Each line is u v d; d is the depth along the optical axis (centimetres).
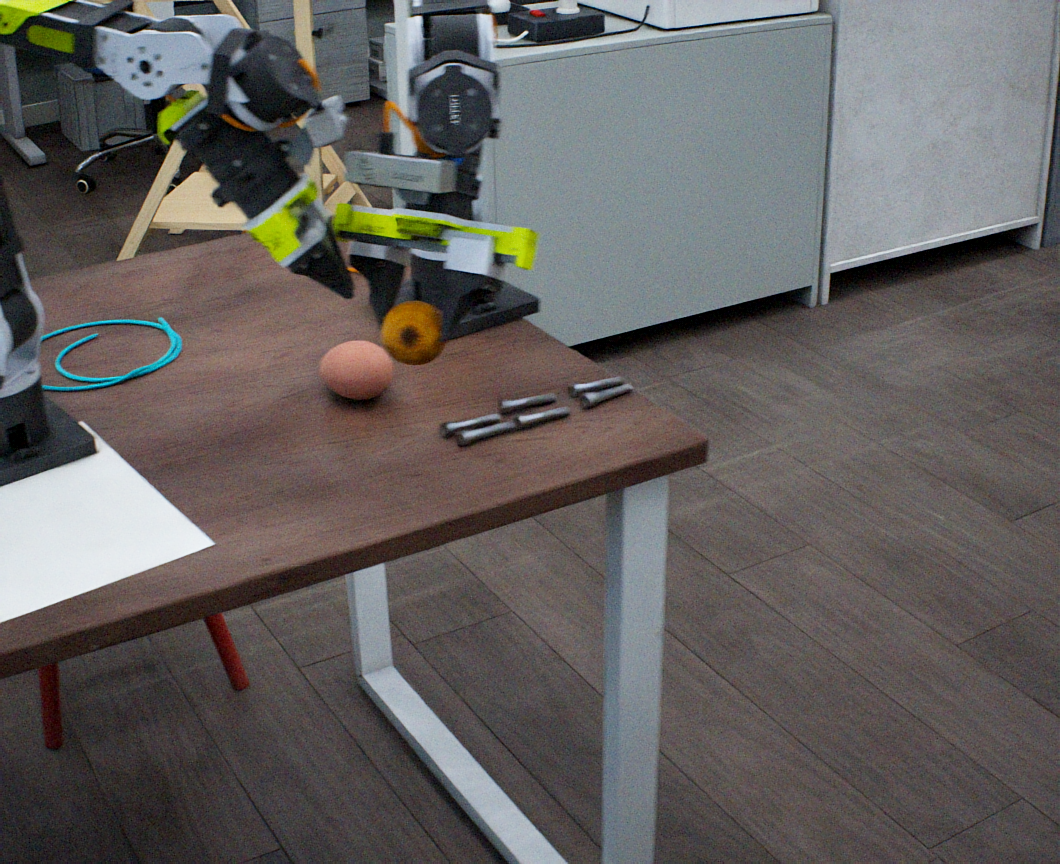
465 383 151.8
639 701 155.0
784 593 249.8
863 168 353.1
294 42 509.0
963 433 300.8
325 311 169.3
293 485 133.3
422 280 164.0
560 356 157.3
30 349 137.5
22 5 115.3
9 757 211.6
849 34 334.3
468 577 255.7
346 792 206.1
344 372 145.1
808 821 199.2
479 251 122.2
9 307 131.4
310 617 245.2
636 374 327.6
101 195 450.5
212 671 231.7
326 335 163.2
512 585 253.3
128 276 180.9
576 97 302.0
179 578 119.6
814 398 316.0
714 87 319.0
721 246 337.9
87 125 491.6
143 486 133.3
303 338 162.6
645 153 316.6
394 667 232.7
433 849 195.6
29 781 206.9
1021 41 364.8
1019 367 329.2
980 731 215.2
